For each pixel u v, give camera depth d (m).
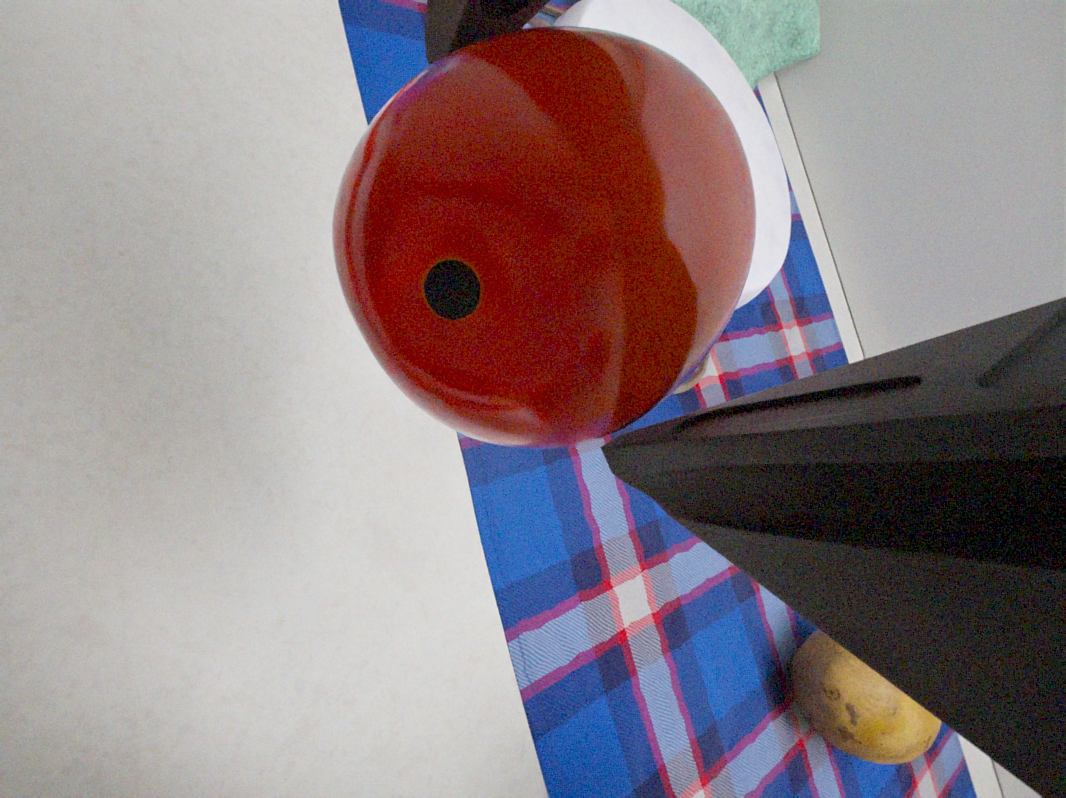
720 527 0.066
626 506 0.309
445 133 0.054
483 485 0.262
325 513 0.222
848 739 0.308
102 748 0.172
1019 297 0.421
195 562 0.195
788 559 0.058
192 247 0.215
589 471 0.300
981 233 0.431
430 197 0.054
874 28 0.461
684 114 0.057
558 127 0.051
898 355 0.061
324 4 0.270
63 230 0.193
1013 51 0.402
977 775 0.463
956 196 0.439
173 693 0.184
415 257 0.058
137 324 0.200
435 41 0.078
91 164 0.202
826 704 0.310
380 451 0.239
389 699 0.221
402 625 0.229
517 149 0.051
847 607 0.054
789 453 0.053
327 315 0.239
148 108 0.216
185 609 0.190
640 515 0.314
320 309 0.238
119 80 0.213
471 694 0.239
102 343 0.193
